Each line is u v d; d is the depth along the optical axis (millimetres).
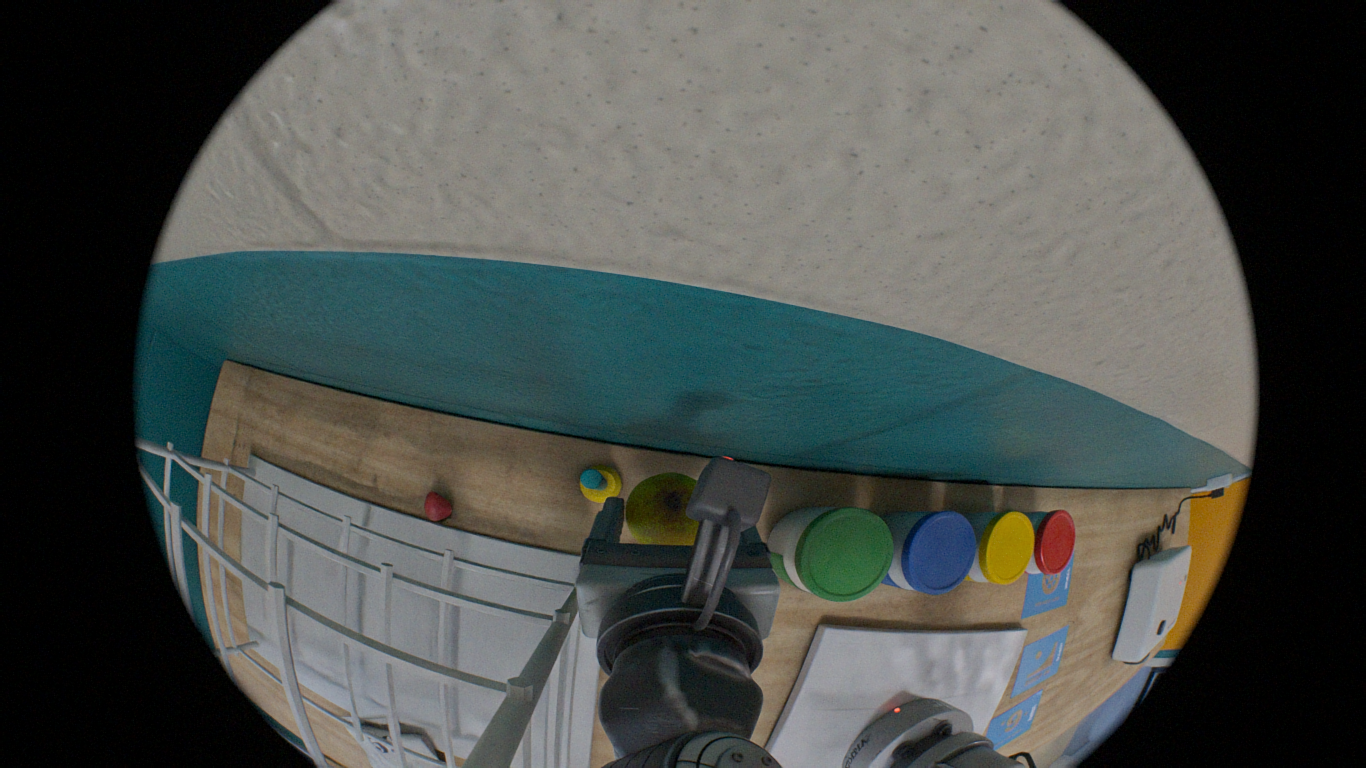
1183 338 58
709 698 86
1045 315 74
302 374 287
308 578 245
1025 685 315
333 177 52
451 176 58
